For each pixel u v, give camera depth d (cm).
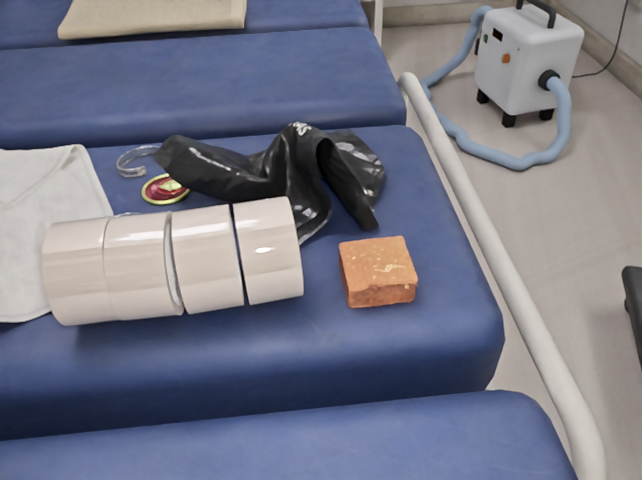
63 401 47.6
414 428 40.8
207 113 79.7
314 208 59.1
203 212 46.4
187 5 108.5
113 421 50.5
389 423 41.2
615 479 104.5
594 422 47.4
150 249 43.9
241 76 87.7
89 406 48.5
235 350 47.6
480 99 216.6
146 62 93.0
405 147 70.3
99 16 105.2
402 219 59.3
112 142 79.5
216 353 47.5
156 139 79.8
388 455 39.3
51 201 63.4
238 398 50.0
